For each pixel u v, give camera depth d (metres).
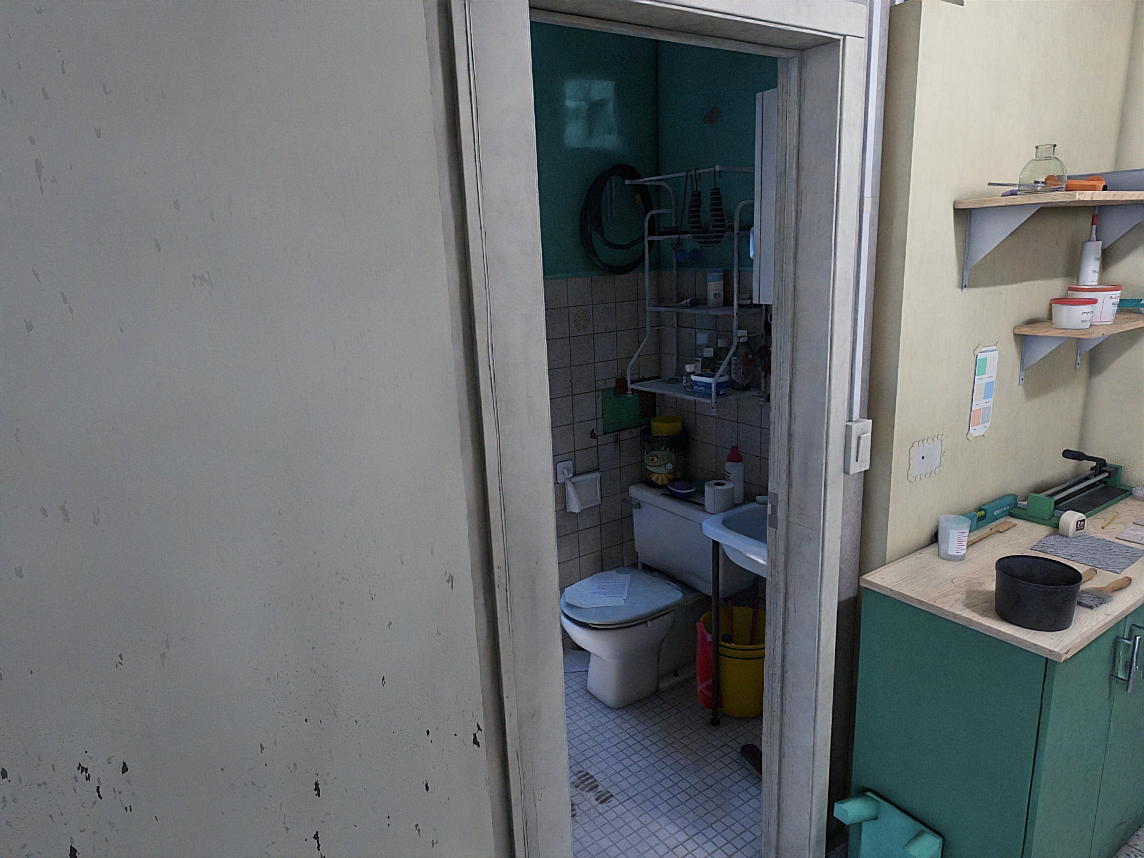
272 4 0.730
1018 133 1.846
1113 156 2.162
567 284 2.786
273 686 0.851
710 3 1.217
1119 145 2.165
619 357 2.988
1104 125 2.096
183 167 0.709
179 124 0.701
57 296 0.668
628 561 3.218
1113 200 1.680
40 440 0.679
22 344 0.659
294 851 0.903
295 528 0.834
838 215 1.497
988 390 1.987
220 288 0.747
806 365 1.619
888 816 1.822
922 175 1.651
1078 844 1.734
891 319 1.725
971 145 1.739
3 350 0.652
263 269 0.768
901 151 1.635
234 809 0.849
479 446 1.007
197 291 0.735
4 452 0.665
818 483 1.648
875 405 1.799
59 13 0.635
